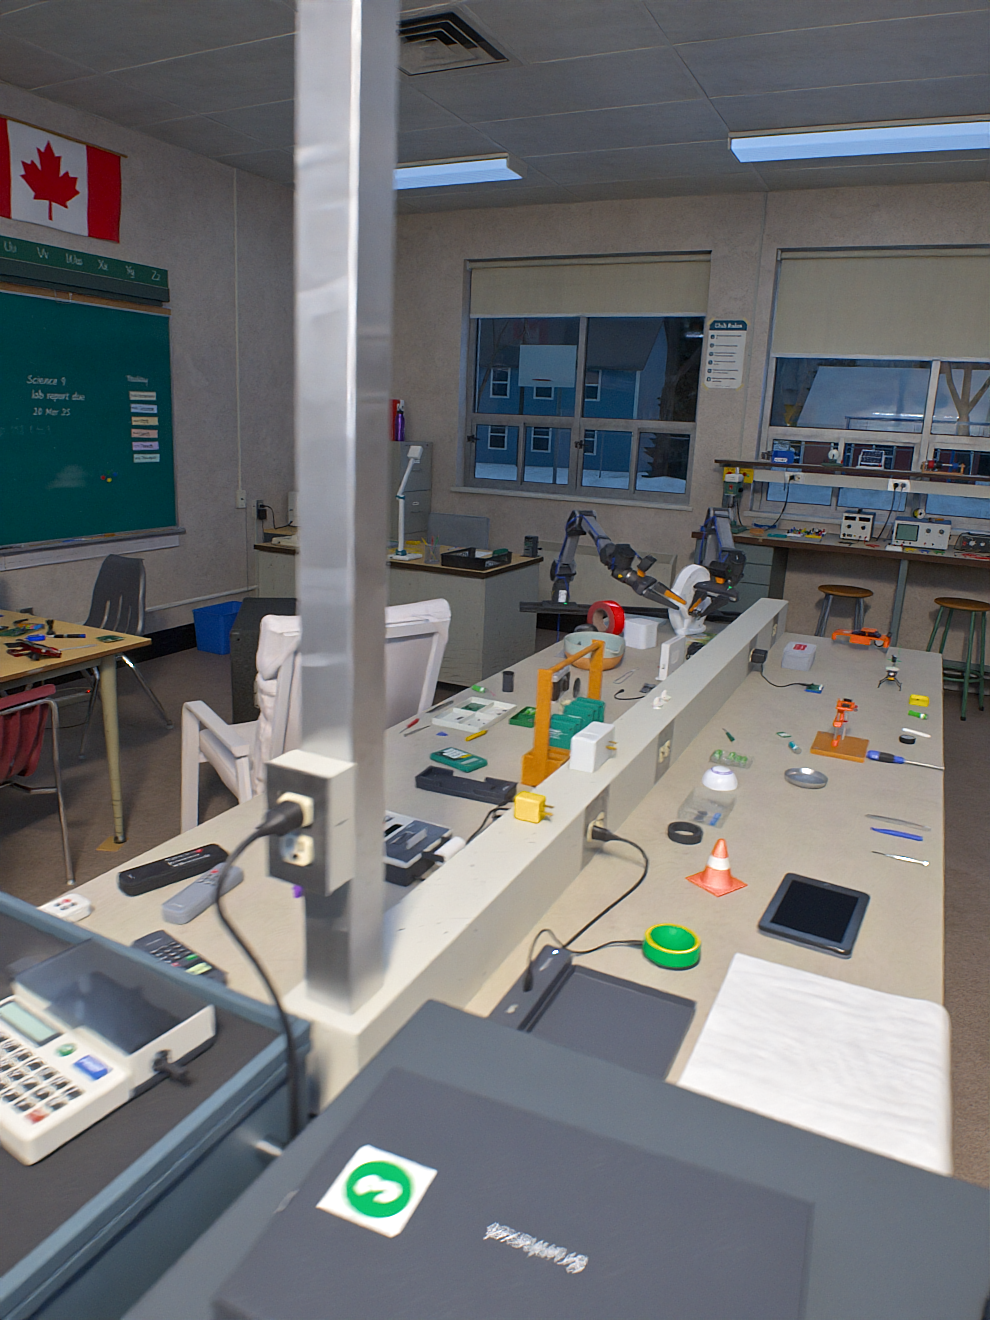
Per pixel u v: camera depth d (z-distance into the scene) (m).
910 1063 1.025
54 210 4.321
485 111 4.223
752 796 1.797
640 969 1.200
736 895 1.405
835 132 4.134
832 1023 1.099
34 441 4.439
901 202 5.055
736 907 1.369
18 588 4.500
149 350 4.997
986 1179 1.791
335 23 0.676
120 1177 0.622
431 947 1.021
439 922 1.073
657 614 3.466
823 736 2.142
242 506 5.873
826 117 4.043
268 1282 0.460
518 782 1.817
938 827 1.684
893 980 1.193
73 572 4.788
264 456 6.022
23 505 4.440
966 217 4.927
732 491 5.288
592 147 4.701
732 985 1.170
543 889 1.302
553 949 1.182
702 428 5.839
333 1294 0.456
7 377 4.251
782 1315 0.453
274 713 2.394
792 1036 1.072
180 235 5.074
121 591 4.129
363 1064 0.889
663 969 1.202
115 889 1.336
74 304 4.516
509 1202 0.519
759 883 1.446
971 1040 2.229
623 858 1.513
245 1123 0.739
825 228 5.262
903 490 5.157
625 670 2.700
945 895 2.963
